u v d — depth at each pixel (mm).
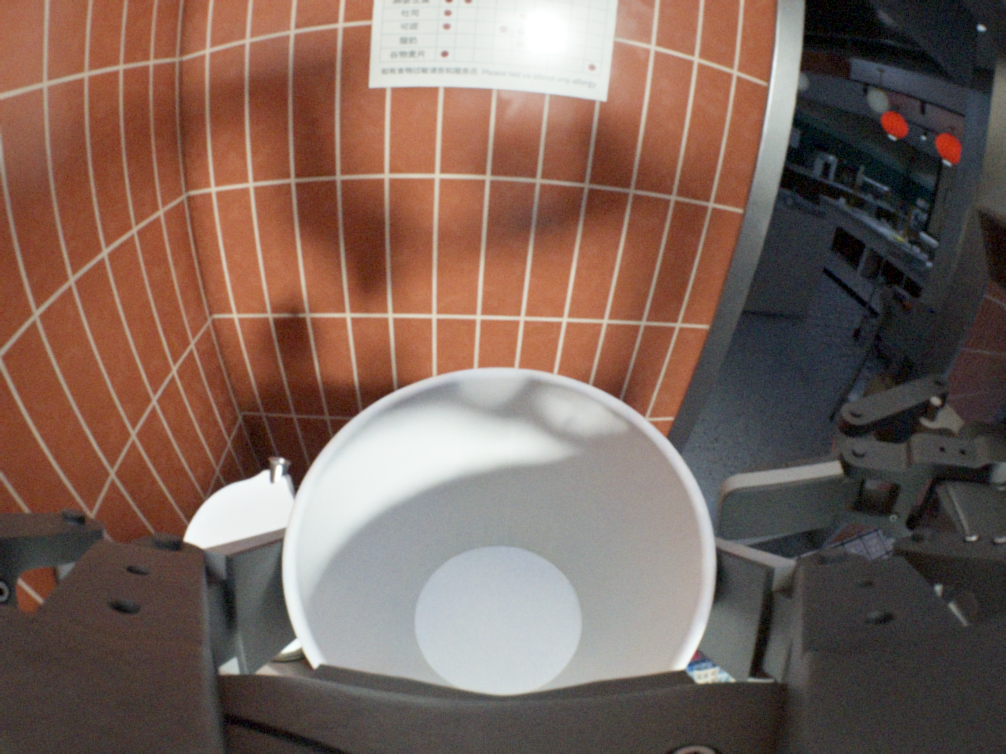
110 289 356
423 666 114
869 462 92
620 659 82
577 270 644
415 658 113
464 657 125
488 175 554
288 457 829
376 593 106
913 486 81
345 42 427
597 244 622
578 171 557
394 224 582
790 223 2707
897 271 3370
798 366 2624
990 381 1006
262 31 394
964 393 998
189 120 445
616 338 720
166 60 350
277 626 63
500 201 576
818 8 1243
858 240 3969
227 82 427
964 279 772
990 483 59
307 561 74
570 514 125
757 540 1524
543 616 136
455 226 592
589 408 98
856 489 96
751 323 3050
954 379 930
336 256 600
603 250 628
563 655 125
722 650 60
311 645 58
